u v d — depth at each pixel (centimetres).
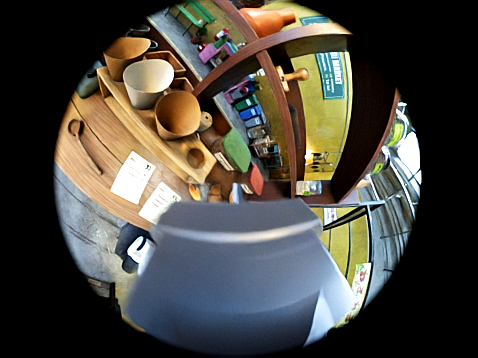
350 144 18.0
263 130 231.0
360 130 10.7
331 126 160.4
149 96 7.5
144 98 7.2
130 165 14.6
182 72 17.3
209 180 39.7
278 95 12.3
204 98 22.6
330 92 93.8
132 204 14.6
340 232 147.9
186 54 66.6
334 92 87.1
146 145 17.9
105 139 7.4
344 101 86.3
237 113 218.9
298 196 49.2
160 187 22.3
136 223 14.5
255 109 198.3
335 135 171.4
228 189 50.5
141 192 17.2
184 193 29.5
